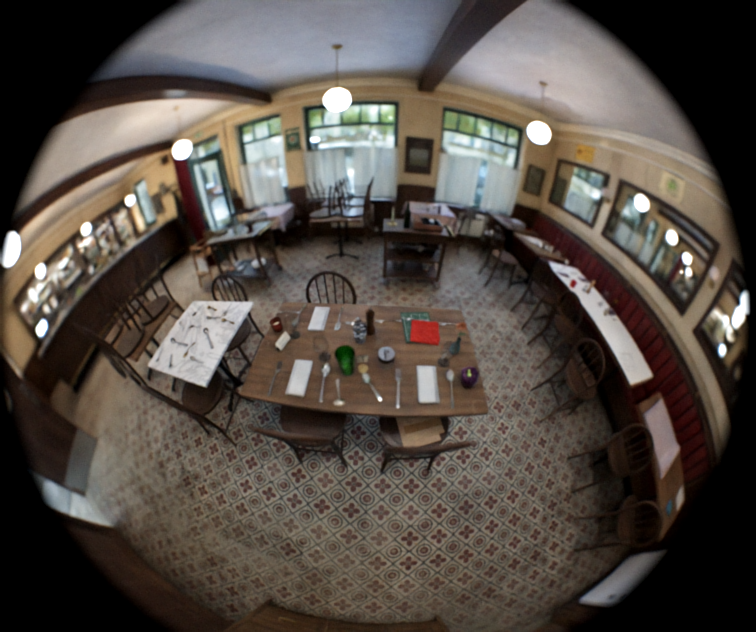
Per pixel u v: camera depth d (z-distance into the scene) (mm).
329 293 2633
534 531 715
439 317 1259
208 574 402
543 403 1504
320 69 1351
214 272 3178
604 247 1658
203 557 508
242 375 1758
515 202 3068
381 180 3082
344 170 2975
